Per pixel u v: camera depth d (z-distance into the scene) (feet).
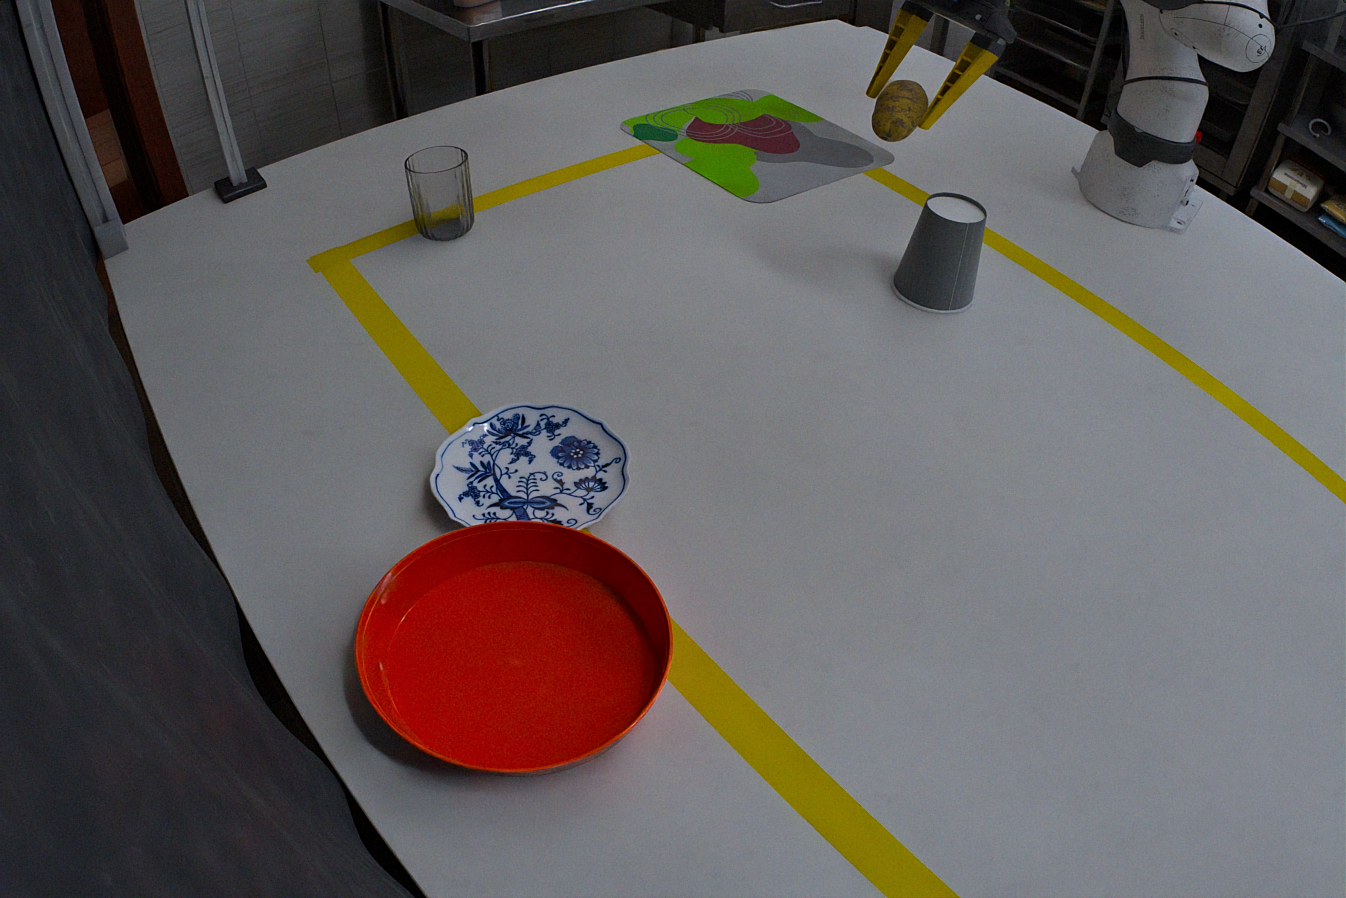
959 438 2.393
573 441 2.315
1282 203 8.151
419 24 6.165
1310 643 1.878
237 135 5.888
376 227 3.068
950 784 1.681
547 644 1.912
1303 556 2.089
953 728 1.779
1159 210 3.220
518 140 3.542
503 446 2.297
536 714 1.788
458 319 2.696
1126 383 2.582
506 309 2.733
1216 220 3.407
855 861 1.561
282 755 1.324
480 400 2.451
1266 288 3.046
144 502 1.518
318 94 6.087
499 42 6.744
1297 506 2.224
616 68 4.125
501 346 2.611
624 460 2.241
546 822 1.617
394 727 1.605
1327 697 1.751
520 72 7.109
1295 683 1.794
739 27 5.613
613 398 2.468
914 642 1.939
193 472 2.229
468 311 2.724
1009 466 2.324
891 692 1.847
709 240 3.022
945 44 10.180
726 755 1.740
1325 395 2.593
